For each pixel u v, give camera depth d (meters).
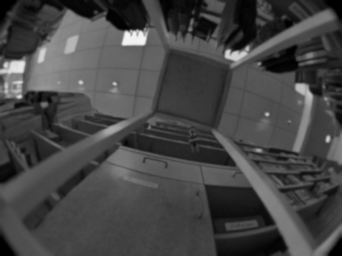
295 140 2.399
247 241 0.270
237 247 0.284
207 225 0.298
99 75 2.530
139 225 0.272
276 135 2.457
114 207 0.311
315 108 1.925
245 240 0.267
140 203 0.357
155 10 0.213
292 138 2.405
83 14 0.635
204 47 2.184
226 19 0.551
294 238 0.053
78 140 0.882
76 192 0.306
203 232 0.271
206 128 0.626
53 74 2.619
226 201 0.533
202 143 1.319
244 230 0.299
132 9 0.515
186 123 0.630
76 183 0.625
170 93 0.627
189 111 0.641
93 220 0.236
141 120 0.421
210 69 0.574
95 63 2.458
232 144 0.384
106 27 2.178
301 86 1.995
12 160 0.330
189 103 0.630
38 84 2.774
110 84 2.565
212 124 0.645
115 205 0.320
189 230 0.278
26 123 0.588
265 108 2.339
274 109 2.309
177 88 0.617
